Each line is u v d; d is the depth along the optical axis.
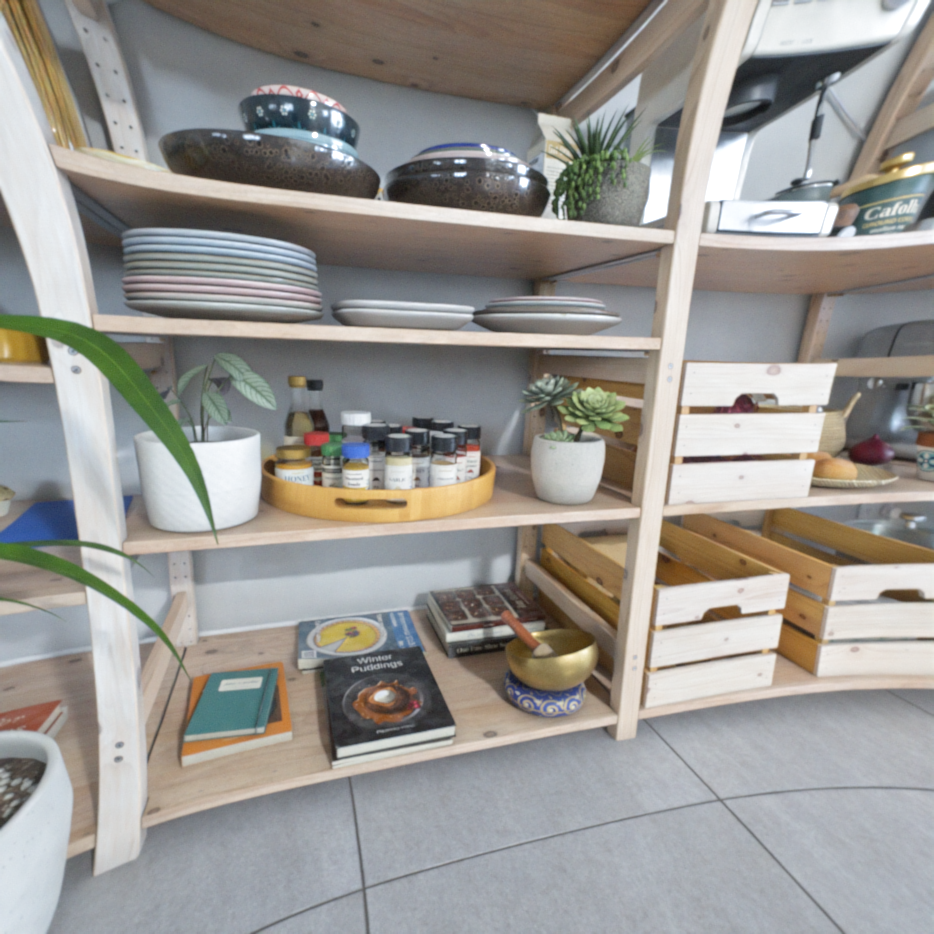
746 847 0.863
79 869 0.823
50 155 0.613
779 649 1.279
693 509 0.975
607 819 0.879
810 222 0.953
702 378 0.924
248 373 0.738
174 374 1.110
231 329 0.692
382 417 1.292
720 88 0.803
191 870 0.798
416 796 0.908
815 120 0.967
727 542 1.414
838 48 0.906
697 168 0.821
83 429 0.671
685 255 0.849
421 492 0.822
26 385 1.081
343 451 0.856
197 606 1.273
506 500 0.961
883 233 1.099
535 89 1.130
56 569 0.491
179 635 1.229
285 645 1.243
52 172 0.613
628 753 1.019
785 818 0.920
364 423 0.965
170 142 0.698
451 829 0.850
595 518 0.920
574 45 0.993
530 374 1.340
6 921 0.576
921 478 1.221
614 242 0.841
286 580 1.319
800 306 1.562
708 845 0.856
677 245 0.841
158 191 0.648
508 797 0.912
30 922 0.607
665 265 0.861
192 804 0.830
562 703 1.013
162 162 1.059
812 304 1.542
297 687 1.094
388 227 0.778
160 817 0.820
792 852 0.871
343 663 1.114
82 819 0.822
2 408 1.081
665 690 1.067
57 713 0.983
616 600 1.369
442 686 1.108
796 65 0.914
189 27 1.037
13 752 0.675
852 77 1.432
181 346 1.137
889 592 1.357
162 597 1.245
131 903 0.774
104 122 1.030
